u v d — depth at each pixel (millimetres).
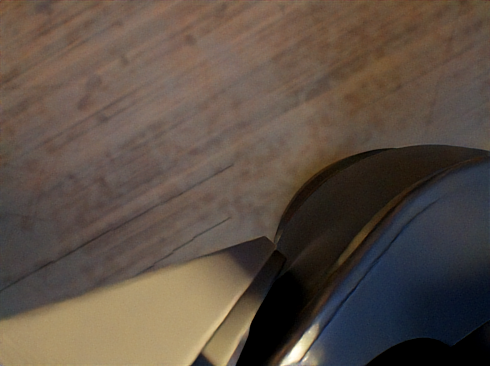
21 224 111
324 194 78
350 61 108
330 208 70
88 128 109
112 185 111
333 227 64
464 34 108
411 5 107
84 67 106
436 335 59
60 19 105
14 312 115
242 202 112
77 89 107
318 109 110
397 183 63
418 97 110
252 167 111
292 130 110
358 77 109
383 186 64
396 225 55
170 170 111
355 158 102
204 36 106
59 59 106
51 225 112
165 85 108
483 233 63
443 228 59
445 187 59
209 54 107
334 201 71
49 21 105
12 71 106
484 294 63
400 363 109
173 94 108
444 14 107
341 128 110
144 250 113
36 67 106
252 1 106
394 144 111
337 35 107
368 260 52
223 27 106
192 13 105
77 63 106
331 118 110
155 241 113
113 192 111
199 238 113
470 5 107
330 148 111
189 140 110
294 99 109
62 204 111
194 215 112
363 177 72
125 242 113
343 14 107
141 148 110
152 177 111
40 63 106
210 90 108
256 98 109
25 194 110
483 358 74
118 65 107
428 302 58
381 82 109
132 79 107
